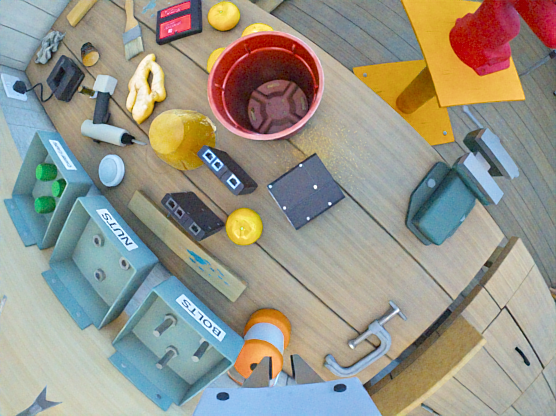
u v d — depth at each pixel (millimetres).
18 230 302
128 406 253
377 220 537
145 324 362
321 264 553
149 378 317
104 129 552
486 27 454
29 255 298
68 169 327
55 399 178
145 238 594
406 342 542
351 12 1329
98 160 600
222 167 455
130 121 583
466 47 575
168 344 360
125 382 283
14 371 155
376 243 539
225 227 571
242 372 435
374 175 532
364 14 1321
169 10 535
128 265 350
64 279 329
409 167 522
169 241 566
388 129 523
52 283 302
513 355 506
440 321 1150
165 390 318
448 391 534
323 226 548
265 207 559
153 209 566
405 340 542
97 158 600
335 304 555
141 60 573
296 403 105
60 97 560
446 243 521
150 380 315
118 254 360
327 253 551
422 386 449
